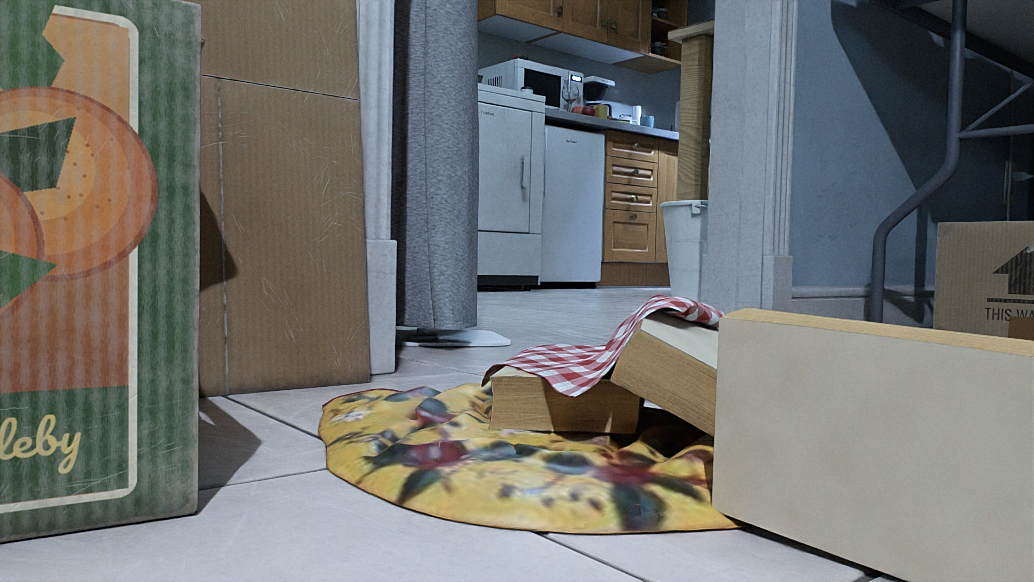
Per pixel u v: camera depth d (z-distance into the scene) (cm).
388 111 95.1
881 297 159.8
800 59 154.1
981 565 32.7
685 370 50.6
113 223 39.6
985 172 214.3
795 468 39.3
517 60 400.9
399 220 123.2
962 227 154.1
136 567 35.4
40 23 37.5
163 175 40.8
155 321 40.9
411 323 123.2
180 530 40.2
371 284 93.8
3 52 36.7
